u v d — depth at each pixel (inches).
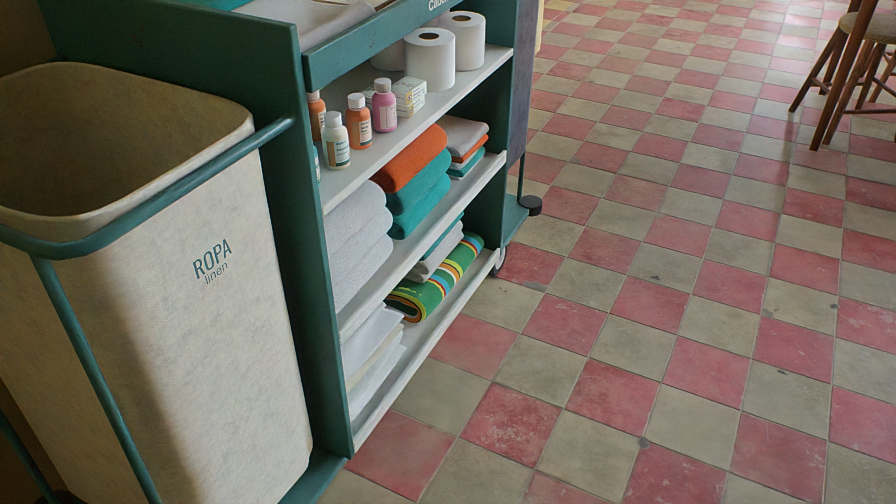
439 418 65.00
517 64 65.70
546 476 59.90
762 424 64.56
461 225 69.24
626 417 65.18
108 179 44.36
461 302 66.78
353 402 54.70
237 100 36.43
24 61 44.13
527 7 63.55
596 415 65.36
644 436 63.41
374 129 47.02
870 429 64.13
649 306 78.04
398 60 54.80
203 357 35.43
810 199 96.49
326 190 40.60
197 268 32.67
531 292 79.95
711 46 145.15
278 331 41.00
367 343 55.51
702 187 99.01
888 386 68.43
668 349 72.50
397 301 65.78
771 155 106.78
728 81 130.14
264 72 34.35
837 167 103.82
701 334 74.37
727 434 63.61
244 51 34.19
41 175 41.47
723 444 62.70
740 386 68.36
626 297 79.30
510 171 102.52
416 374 69.53
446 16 54.92
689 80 130.46
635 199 96.34
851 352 72.24
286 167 37.58
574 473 60.15
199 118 37.40
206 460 38.48
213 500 40.46
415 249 53.09
